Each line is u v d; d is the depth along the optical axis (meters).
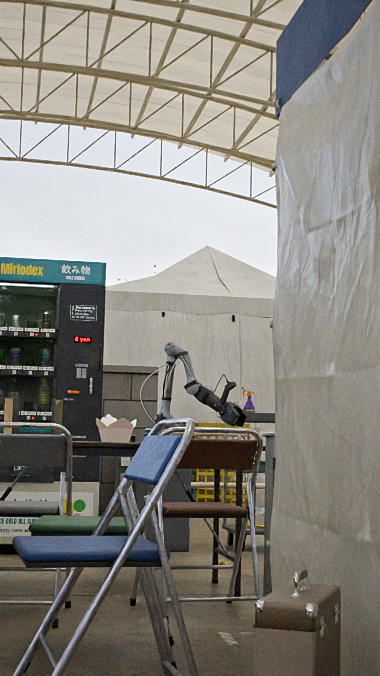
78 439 6.028
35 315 6.716
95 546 2.443
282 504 3.370
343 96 2.912
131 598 4.199
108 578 2.315
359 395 2.664
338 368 2.804
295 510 3.186
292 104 3.480
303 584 2.406
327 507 2.878
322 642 2.239
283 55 3.628
